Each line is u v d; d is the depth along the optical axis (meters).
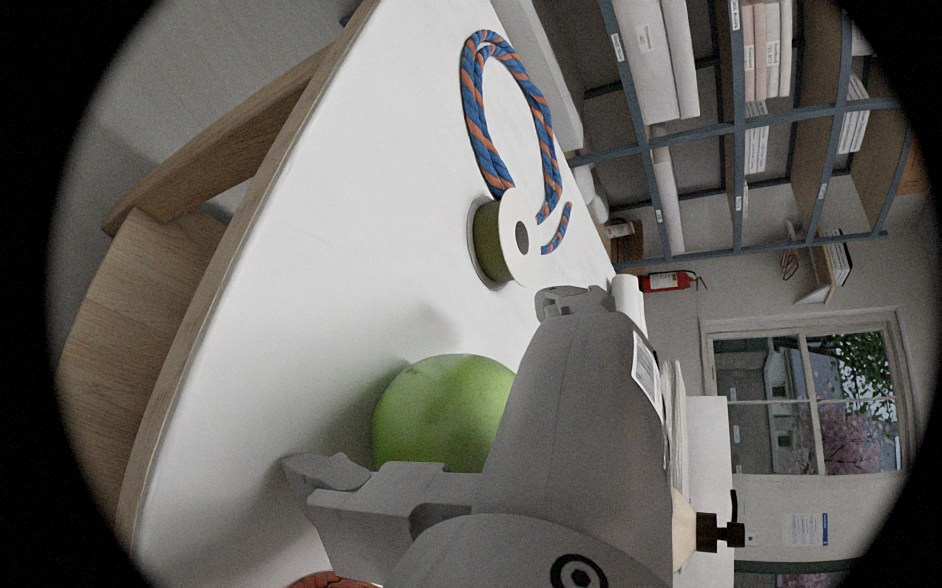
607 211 2.443
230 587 0.120
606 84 2.005
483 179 0.323
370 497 0.101
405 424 0.159
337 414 0.174
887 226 2.534
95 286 0.545
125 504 0.109
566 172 0.549
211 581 0.115
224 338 0.133
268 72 1.095
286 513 0.145
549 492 0.071
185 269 0.684
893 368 2.295
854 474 2.165
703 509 1.184
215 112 0.949
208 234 0.728
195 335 0.132
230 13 0.978
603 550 0.055
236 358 0.136
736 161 1.685
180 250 0.678
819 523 2.031
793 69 1.735
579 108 1.837
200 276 0.709
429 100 0.263
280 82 0.412
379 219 0.210
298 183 0.167
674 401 1.008
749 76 1.395
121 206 0.647
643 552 0.064
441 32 0.284
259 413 0.142
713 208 2.745
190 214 0.698
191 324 0.138
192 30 0.881
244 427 0.136
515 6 1.269
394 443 0.160
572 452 0.076
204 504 0.119
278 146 0.179
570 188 0.560
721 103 1.969
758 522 2.204
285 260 0.158
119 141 0.738
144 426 0.123
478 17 0.345
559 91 1.552
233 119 0.445
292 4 1.173
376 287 0.204
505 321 0.334
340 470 0.118
